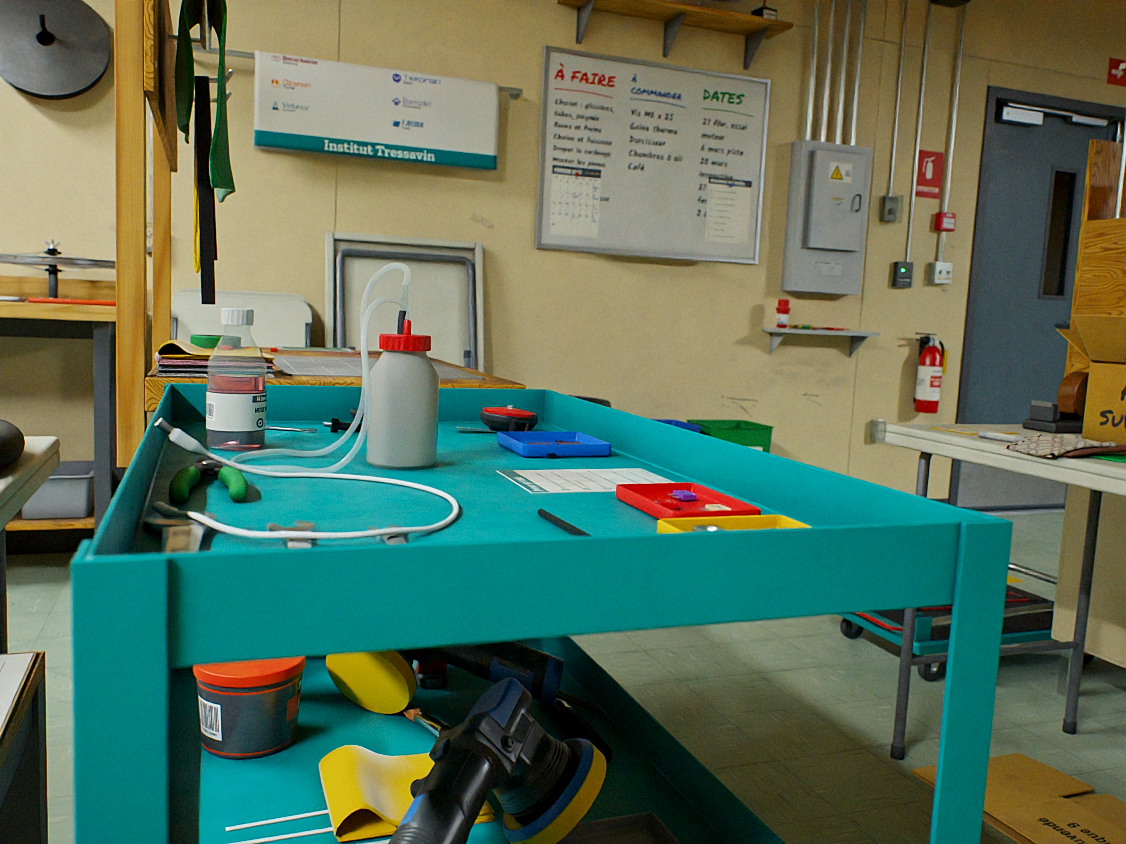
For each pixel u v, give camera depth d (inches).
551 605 17.71
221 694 36.00
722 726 87.56
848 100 170.06
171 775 35.08
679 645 108.55
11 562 128.37
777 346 171.21
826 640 112.69
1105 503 93.37
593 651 105.31
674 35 153.38
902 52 172.11
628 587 18.23
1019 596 116.15
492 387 54.74
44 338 130.33
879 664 105.55
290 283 140.67
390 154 139.58
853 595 20.13
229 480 28.57
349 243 141.91
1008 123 187.59
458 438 42.90
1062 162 193.57
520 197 151.25
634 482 33.67
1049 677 104.07
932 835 21.66
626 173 156.43
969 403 192.86
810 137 166.61
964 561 20.89
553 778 29.70
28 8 123.62
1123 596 91.48
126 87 46.72
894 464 183.64
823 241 166.27
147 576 15.03
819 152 163.78
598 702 43.18
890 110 173.40
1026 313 195.17
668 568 18.49
